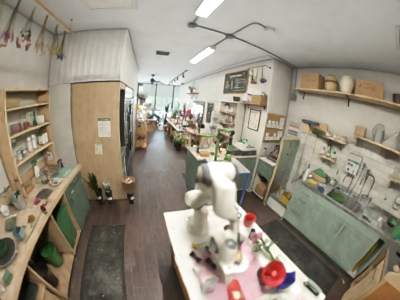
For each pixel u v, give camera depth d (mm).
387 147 855
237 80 3402
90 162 1960
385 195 903
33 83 923
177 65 3962
